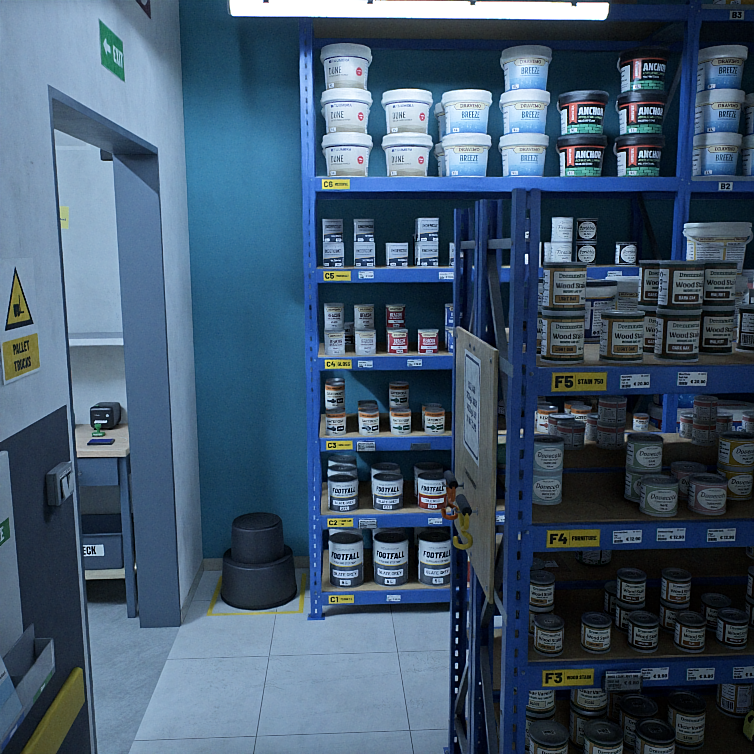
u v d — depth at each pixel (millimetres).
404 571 4010
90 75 2553
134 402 3678
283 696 3266
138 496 3753
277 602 4076
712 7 3568
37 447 2058
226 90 4128
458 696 2741
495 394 1927
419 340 3810
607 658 1923
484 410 2043
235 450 4446
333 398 3930
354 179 3607
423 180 3625
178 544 3856
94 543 3988
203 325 4322
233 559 4128
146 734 3014
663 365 1804
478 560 2160
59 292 2239
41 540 2077
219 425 4418
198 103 4131
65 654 2247
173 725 3070
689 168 3680
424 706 3189
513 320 1749
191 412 4249
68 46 2344
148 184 3521
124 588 4317
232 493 4487
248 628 3854
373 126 4198
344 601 3942
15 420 1920
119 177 3509
